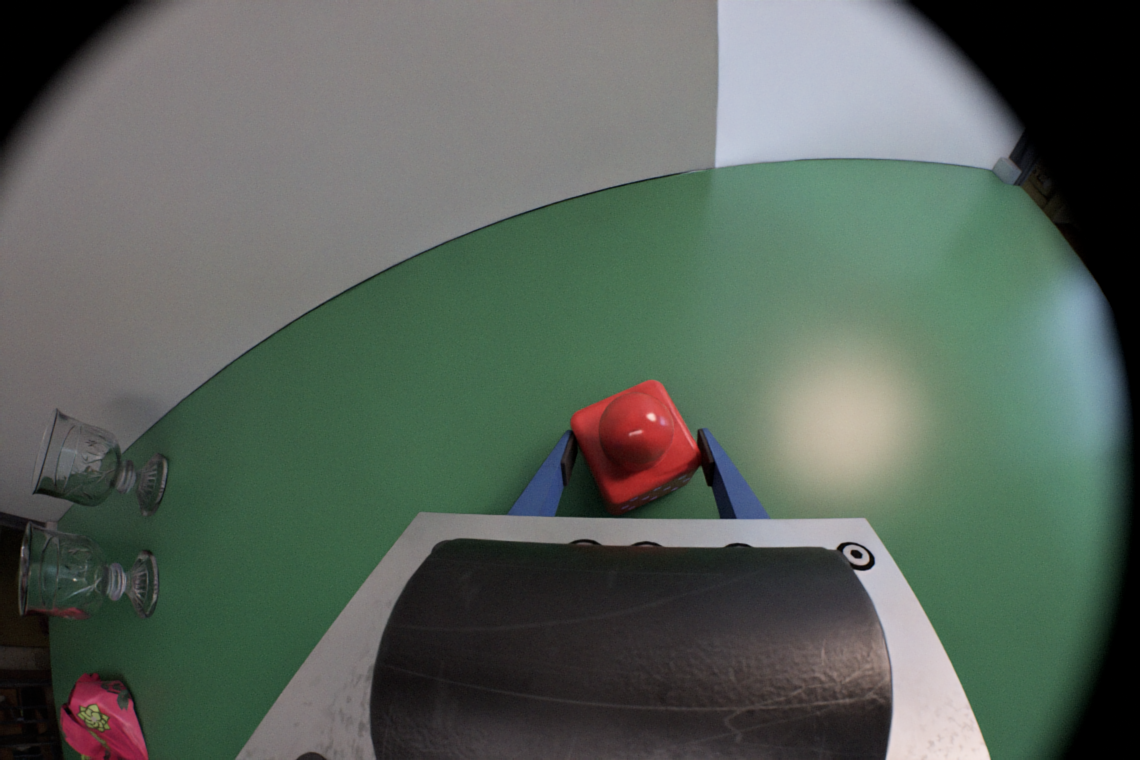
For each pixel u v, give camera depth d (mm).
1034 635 88
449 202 242
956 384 144
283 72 115
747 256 205
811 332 182
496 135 196
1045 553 96
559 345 222
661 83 164
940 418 145
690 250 217
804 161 214
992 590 110
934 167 174
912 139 160
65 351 202
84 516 399
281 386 285
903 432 152
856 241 185
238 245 214
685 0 104
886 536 144
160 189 143
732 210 218
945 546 129
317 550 231
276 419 276
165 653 256
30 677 1090
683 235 222
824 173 206
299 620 221
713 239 215
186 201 161
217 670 232
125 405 307
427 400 237
